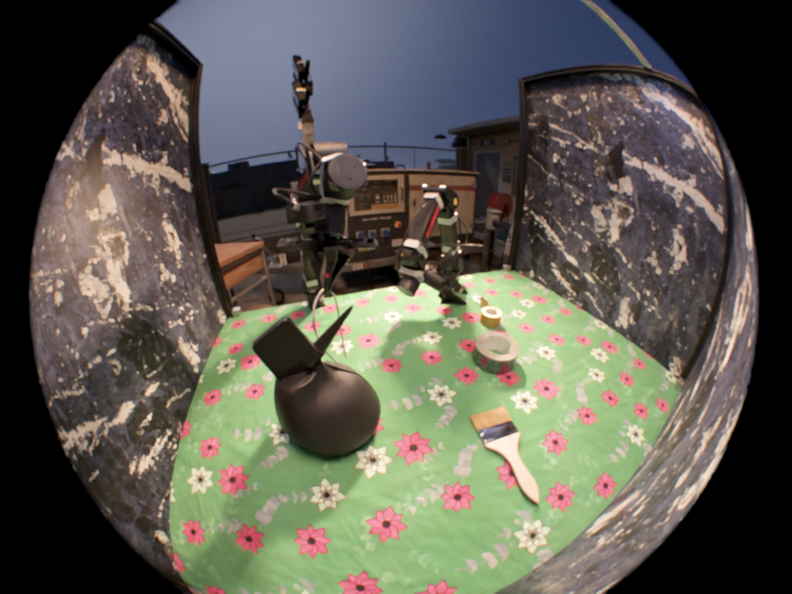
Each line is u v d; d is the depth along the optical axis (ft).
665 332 1.446
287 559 0.621
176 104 1.174
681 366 1.200
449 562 0.651
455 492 1.004
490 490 0.984
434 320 2.521
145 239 1.127
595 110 1.623
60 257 0.273
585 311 2.526
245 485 0.962
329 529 0.819
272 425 1.378
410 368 1.904
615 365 1.653
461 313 2.627
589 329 2.195
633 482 0.602
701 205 0.785
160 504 0.556
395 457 1.223
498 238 17.290
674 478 0.191
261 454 1.171
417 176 7.697
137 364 0.912
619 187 1.743
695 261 1.018
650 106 0.896
